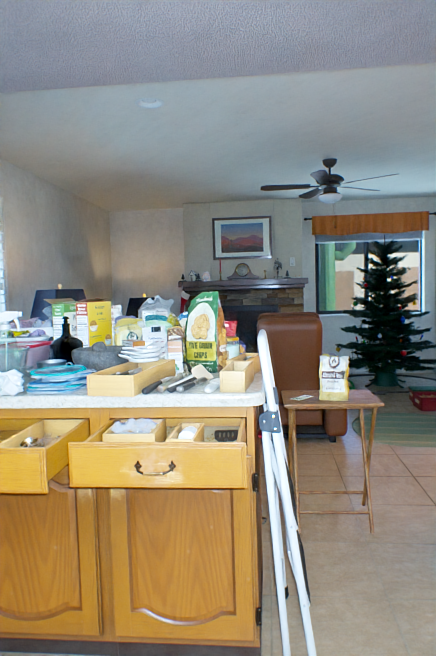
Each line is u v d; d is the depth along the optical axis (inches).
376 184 245.88
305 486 128.40
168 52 78.86
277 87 124.95
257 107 138.13
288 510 64.01
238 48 78.24
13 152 173.96
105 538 65.82
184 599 64.68
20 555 66.34
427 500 117.90
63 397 63.65
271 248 278.20
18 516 65.97
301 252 277.72
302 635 73.13
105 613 66.56
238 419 70.54
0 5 64.95
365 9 68.37
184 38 74.68
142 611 65.33
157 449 51.24
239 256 280.33
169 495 63.88
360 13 69.33
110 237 302.52
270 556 95.09
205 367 78.29
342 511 103.68
